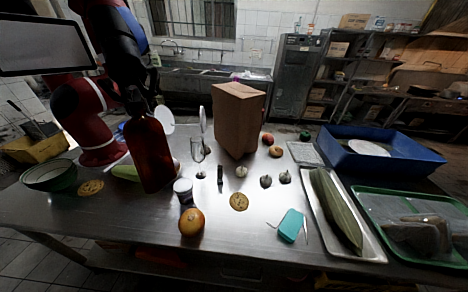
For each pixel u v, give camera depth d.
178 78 2.561
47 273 0.991
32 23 0.452
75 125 0.581
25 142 1.745
